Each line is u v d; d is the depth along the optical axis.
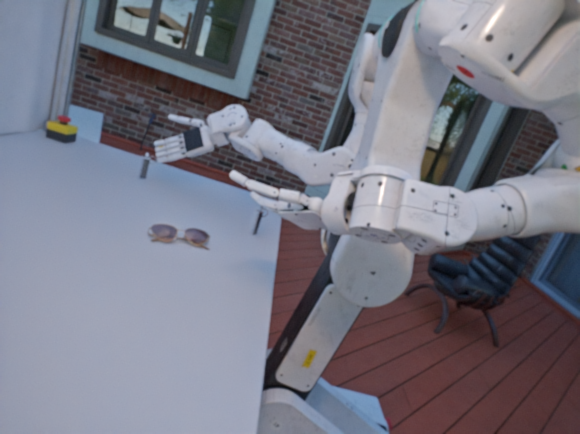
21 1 1.138
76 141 1.422
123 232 0.871
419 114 0.742
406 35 0.673
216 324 0.665
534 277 4.955
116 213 0.953
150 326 0.606
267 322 0.721
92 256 0.739
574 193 0.561
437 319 3.037
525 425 2.110
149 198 1.121
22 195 0.881
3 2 1.070
